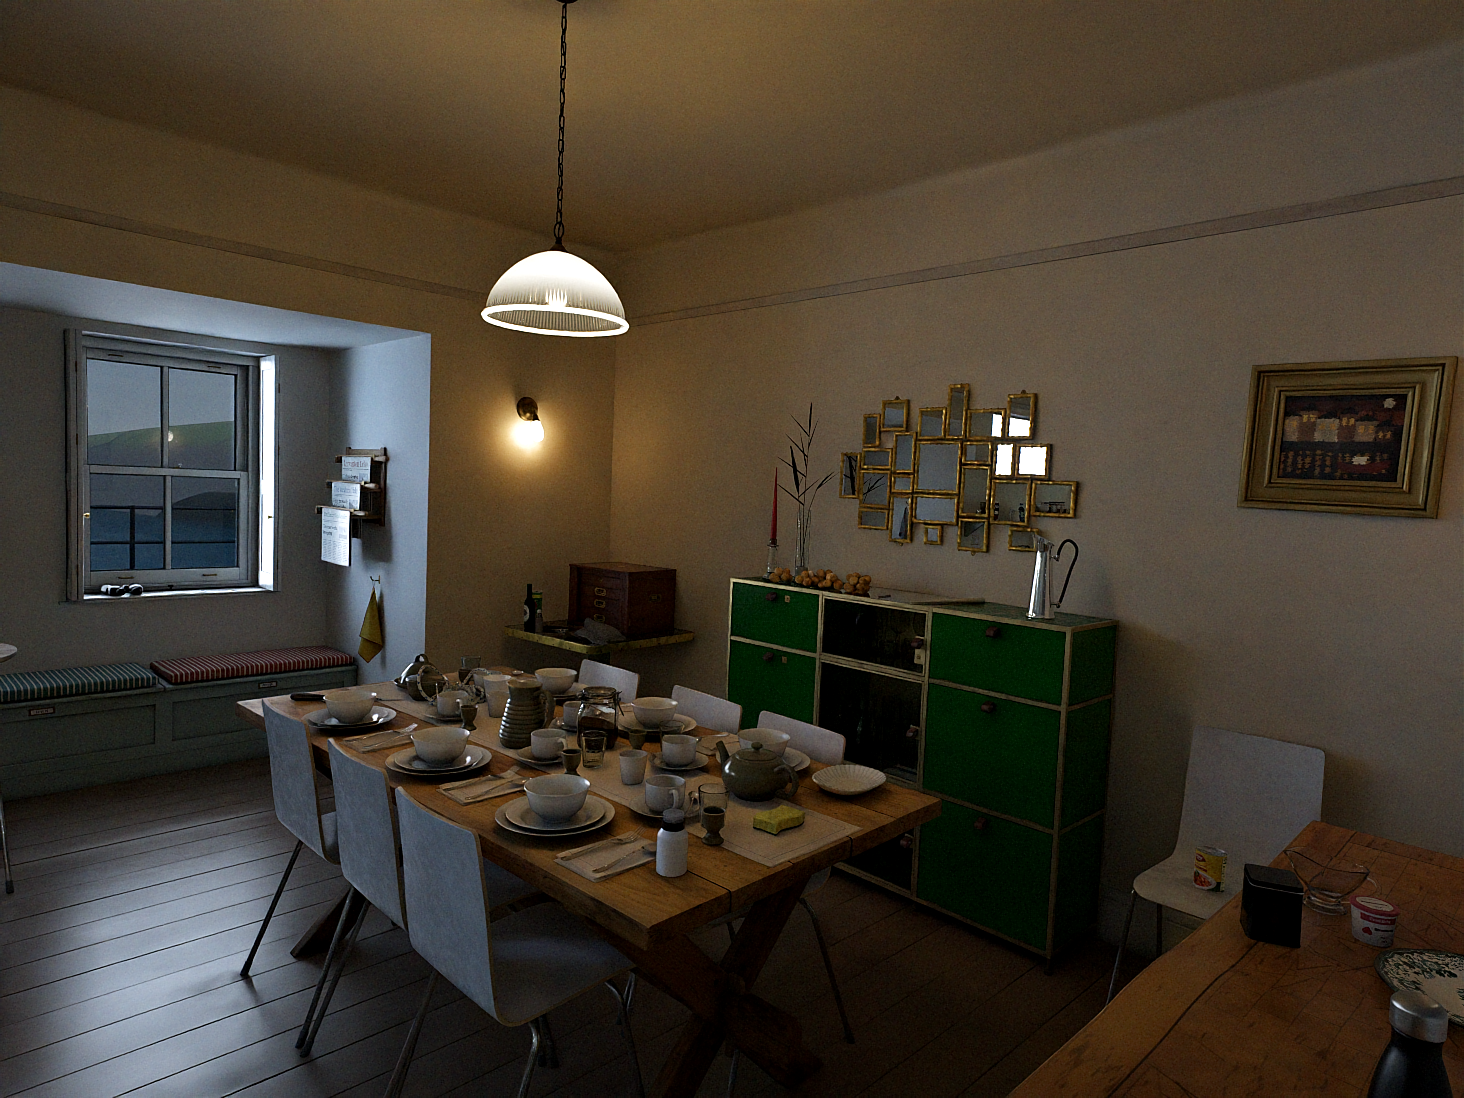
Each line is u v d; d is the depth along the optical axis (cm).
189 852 349.1
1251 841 264.2
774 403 418.0
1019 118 297.9
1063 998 273.3
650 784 204.4
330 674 484.8
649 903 159.2
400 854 299.2
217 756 450.0
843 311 388.4
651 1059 235.3
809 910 236.0
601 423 500.3
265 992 258.9
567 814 189.3
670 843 169.5
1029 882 290.0
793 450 410.1
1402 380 249.6
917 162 340.2
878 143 323.4
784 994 267.7
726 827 195.8
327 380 516.1
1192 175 288.5
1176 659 293.6
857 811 209.4
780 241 413.9
